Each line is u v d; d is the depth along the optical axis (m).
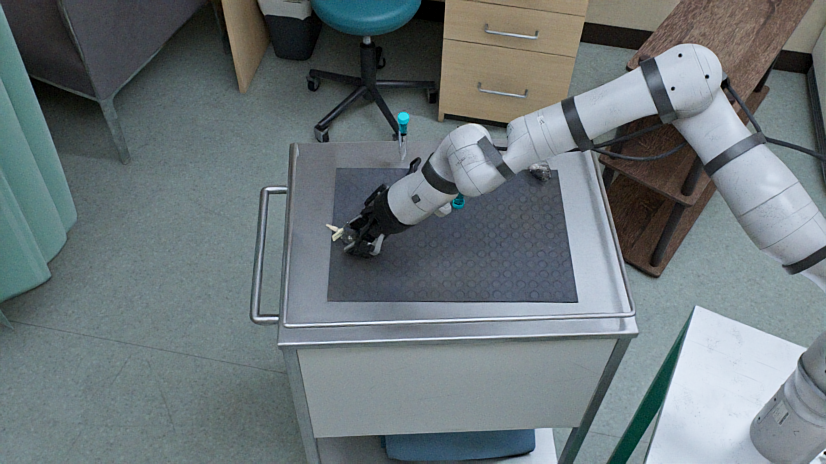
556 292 1.382
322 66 3.073
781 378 1.318
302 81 3.018
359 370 1.407
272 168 2.742
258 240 1.489
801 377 1.089
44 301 2.389
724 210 2.680
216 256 2.508
